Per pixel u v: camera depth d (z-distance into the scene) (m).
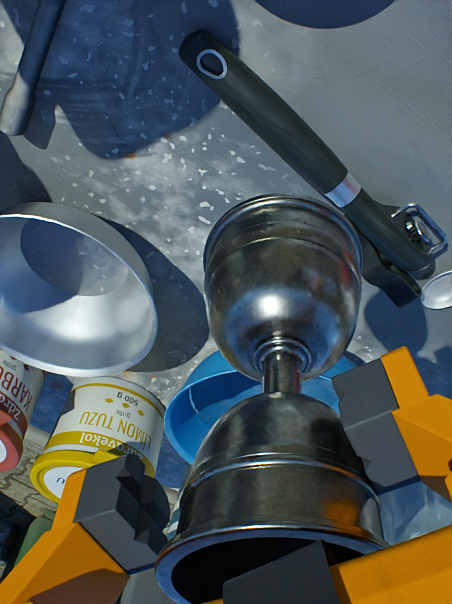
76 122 0.351
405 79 0.304
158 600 2.792
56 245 0.421
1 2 0.301
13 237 0.415
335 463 0.096
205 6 0.292
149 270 0.430
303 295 0.134
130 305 0.433
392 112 0.319
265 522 0.083
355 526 0.085
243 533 0.084
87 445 0.470
